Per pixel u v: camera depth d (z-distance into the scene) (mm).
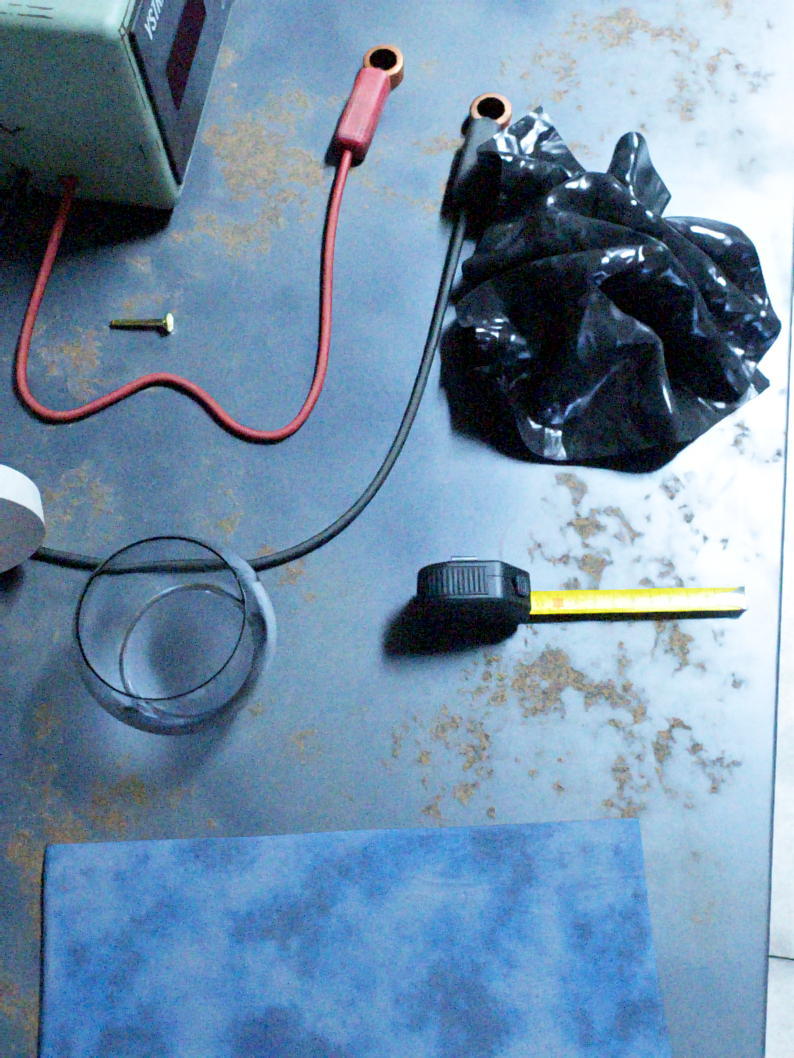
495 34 724
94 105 579
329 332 641
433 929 525
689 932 525
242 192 684
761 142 688
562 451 611
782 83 704
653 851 538
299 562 596
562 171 637
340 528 598
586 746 557
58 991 518
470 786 552
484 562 540
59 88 571
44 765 560
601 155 687
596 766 554
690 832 541
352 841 541
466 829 542
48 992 518
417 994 515
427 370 630
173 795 554
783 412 621
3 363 645
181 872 537
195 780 556
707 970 519
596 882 530
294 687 572
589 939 522
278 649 579
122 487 614
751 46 715
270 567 596
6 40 543
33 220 680
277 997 516
